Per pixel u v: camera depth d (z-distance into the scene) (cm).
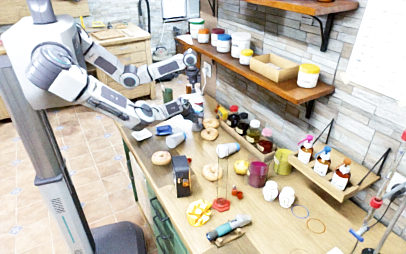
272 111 136.5
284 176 119.4
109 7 375.5
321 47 100.5
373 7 81.4
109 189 236.6
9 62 93.2
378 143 92.7
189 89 219.9
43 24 89.4
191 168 124.7
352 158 103.3
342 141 105.2
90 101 85.8
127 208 219.0
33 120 102.5
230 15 144.3
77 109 357.7
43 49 76.3
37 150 108.8
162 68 130.4
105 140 298.2
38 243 193.4
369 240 92.6
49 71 75.3
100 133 309.7
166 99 171.8
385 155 90.2
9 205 223.0
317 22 100.2
